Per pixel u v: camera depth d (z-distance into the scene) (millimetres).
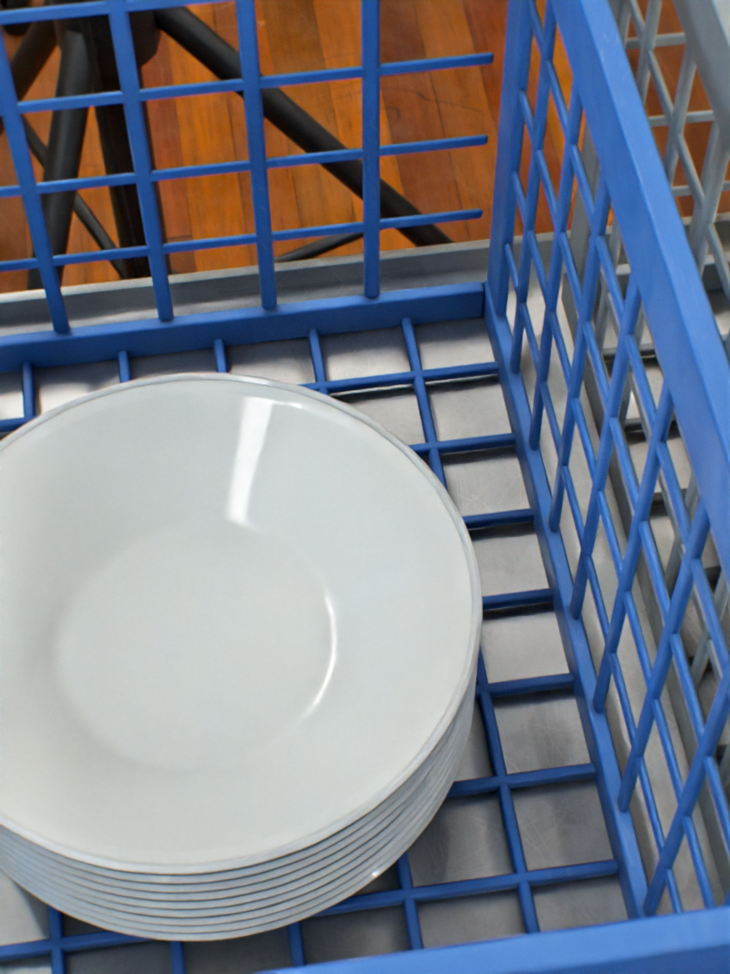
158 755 610
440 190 2001
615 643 631
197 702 621
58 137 1351
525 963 369
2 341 782
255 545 657
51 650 631
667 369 487
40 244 734
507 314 815
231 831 570
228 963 645
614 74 517
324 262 807
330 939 650
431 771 598
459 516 628
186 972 638
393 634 621
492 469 767
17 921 654
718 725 502
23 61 1534
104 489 657
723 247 834
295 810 574
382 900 650
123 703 621
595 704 675
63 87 1337
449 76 2104
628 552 584
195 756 609
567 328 810
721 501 450
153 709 619
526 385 792
